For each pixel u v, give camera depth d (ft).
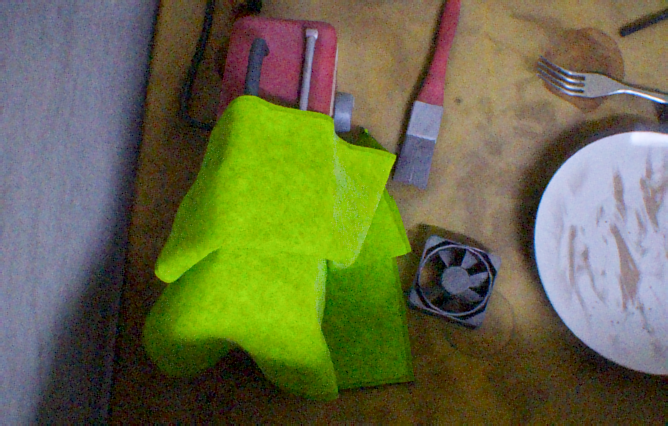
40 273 1.702
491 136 2.371
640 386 2.136
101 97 2.085
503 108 2.401
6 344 1.529
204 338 1.831
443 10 2.483
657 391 2.131
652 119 2.392
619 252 2.244
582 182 2.272
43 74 1.668
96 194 2.082
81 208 1.964
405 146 2.346
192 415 2.112
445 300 2.200
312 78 1.967
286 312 1.762
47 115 1.705
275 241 1.748
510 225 2.283
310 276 1.816
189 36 2.478
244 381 2.142
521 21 2.499
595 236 2.259
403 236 2.245
